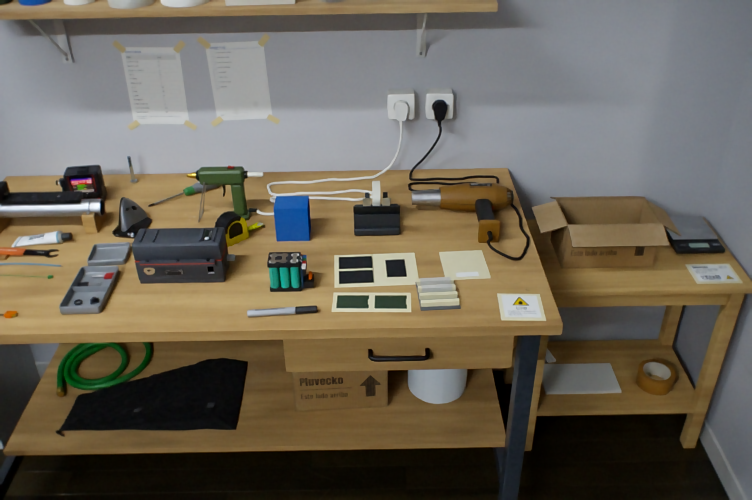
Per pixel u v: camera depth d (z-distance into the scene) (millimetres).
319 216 1863
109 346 2280
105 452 1971
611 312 2367
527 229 1799
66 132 2007
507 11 1843
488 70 1925
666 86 1955
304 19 1848
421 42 1833
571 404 2141
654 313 2371
